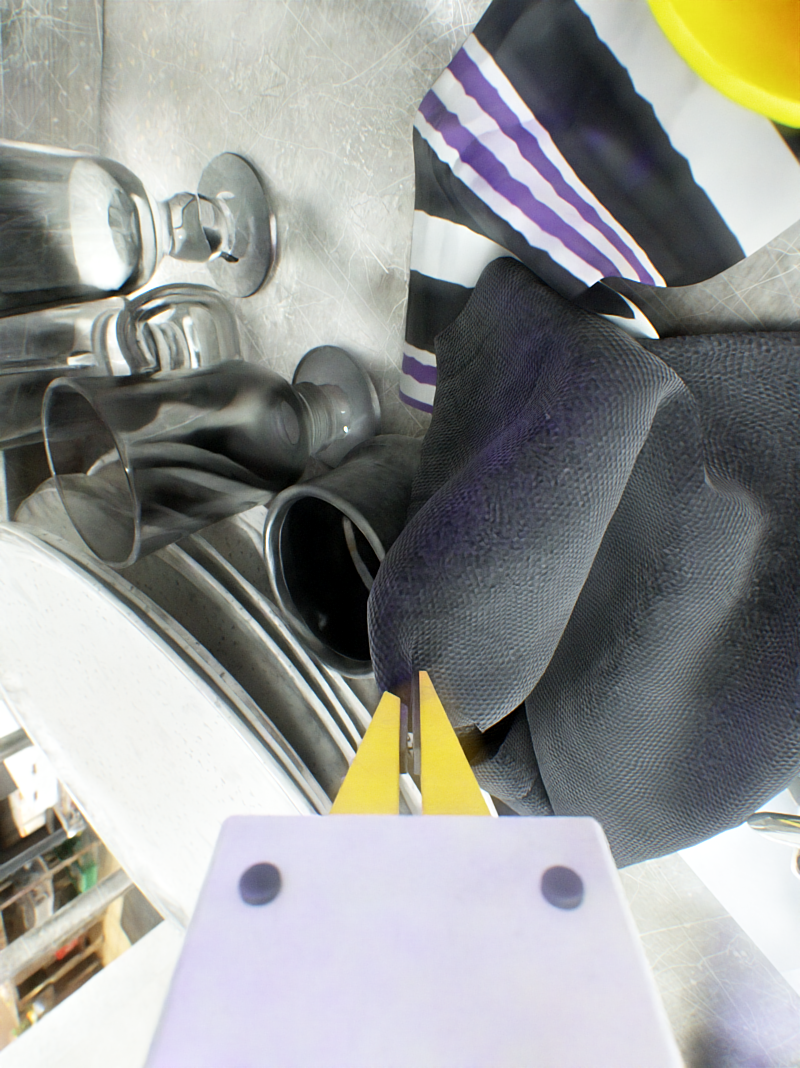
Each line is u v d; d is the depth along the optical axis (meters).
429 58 0.248
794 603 0.208
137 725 0.396
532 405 0.206
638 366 0.185
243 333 0.378
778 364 0.190
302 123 0.300
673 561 0.205
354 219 0.297
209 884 0.091
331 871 0.093
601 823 0.253
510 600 0.190
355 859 0.095
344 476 0.239
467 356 0.255
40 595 0.389
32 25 0.354
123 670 0.360
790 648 0.206
